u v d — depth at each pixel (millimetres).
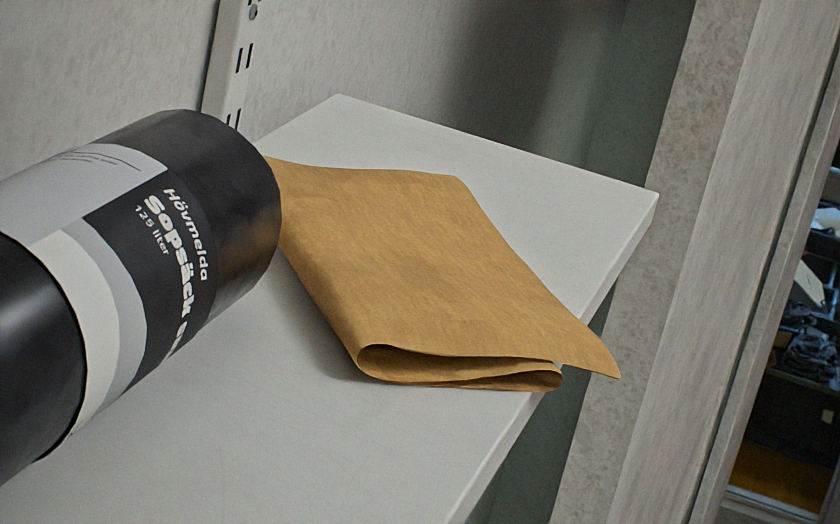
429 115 1207
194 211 537
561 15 1601
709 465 1892
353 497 515
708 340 1402
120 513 477
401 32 1063
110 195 507
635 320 1140
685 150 1096
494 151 879
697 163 1095
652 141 2056
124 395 542
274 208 593
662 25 2011
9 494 473
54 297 457
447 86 1233
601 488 1183
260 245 584
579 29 1728
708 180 1098
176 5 705
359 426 559
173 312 516
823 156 1839
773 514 4048
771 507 4053
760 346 1900
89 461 500
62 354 453
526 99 1560
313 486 515
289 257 656
